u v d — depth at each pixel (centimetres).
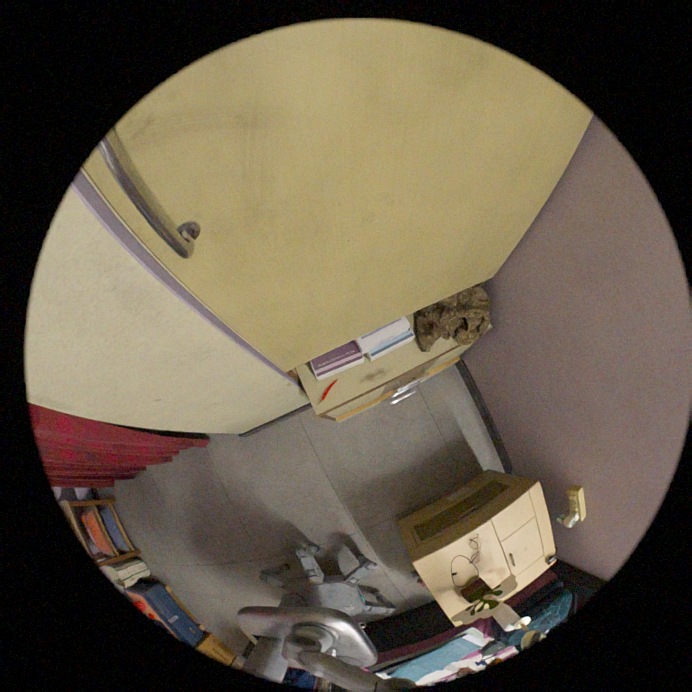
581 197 31.4
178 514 118.2
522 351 82.3
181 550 109.9
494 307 88.5
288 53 6.7
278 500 124.5
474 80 11.7
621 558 24.8
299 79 9.9
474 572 65.0
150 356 32.1
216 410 72.1
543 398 78.2
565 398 65.8
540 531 67.3
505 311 83.1
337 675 19.7
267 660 28.5
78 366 20.1
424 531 90.5
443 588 63.7
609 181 20.4
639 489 28.2
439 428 133.7
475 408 135.8
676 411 17.5
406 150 21.9
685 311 12.8
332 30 5.2
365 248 37.2
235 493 124.7
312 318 50.3
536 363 76.6
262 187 19.8
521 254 62.6
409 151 22.1
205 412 68.8
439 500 115.8
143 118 5.5
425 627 76.3
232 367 52.0
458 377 140.2
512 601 65.2
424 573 66.4
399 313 70.5
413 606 103.3
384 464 129.6
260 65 7.0
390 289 54.3
